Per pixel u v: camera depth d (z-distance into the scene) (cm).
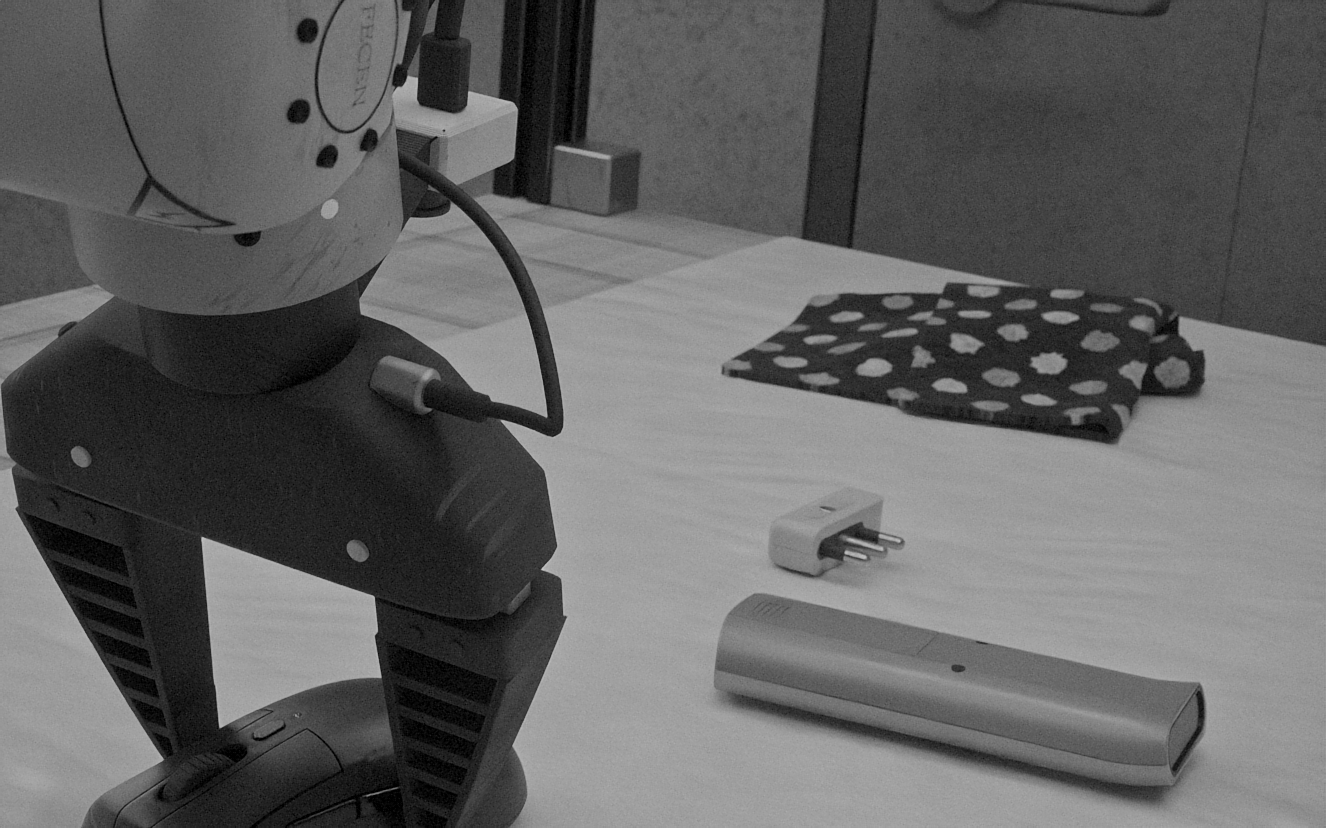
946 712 80.6
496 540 60.6
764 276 141.5
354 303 61.5
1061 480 110.0
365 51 46.5
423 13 58.2
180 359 60.3
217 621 87.2
